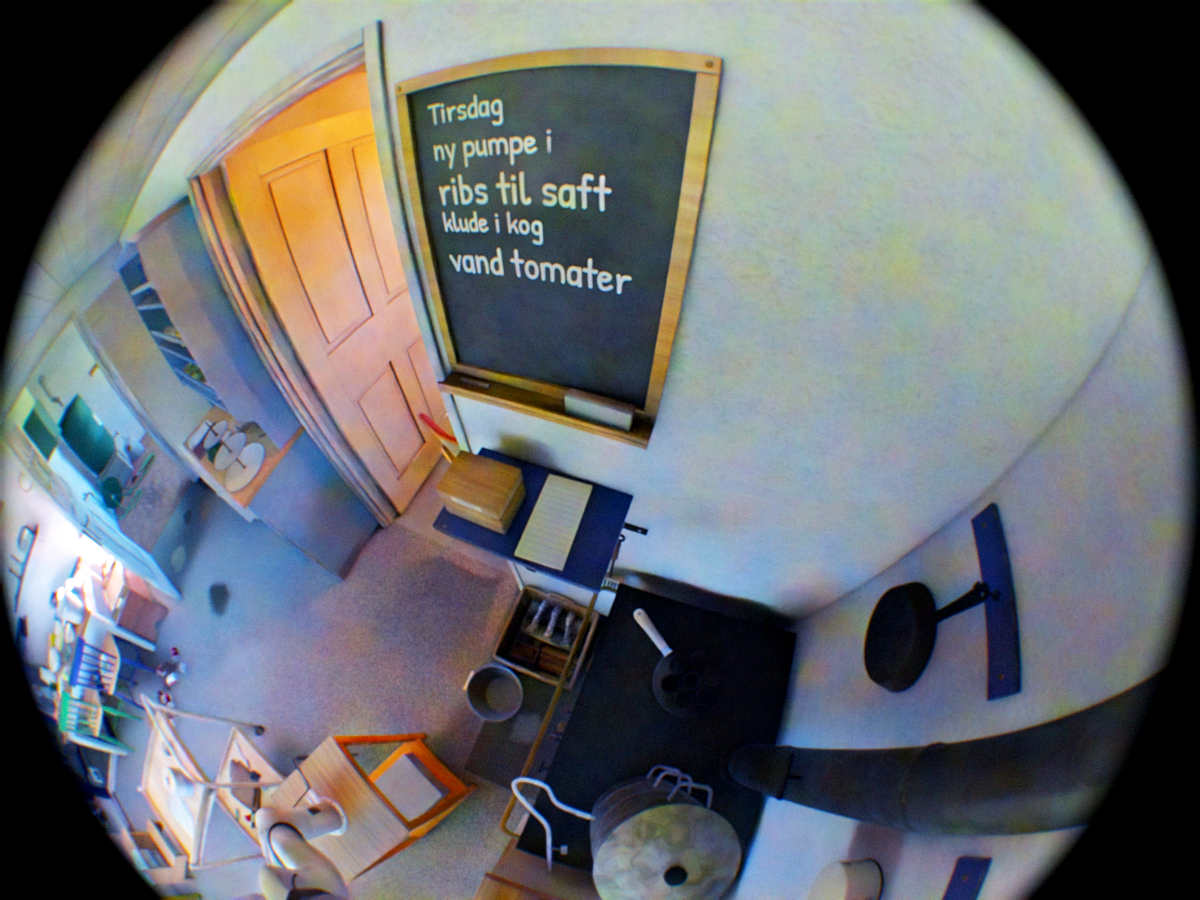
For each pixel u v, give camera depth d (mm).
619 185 331
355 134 787
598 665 916
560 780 729
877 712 505
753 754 646
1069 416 217
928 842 192
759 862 530
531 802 1215
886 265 283
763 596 988
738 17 139
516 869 612
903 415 410
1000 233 169
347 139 772
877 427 446
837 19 97
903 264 271
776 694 858
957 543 463
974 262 215
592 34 192
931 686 396
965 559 429
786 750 558
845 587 804
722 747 780
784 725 837
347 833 545
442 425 2189
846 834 367
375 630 1625
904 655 433
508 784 1258
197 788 426
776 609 1032
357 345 1328
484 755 1330
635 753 778
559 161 323
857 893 196
